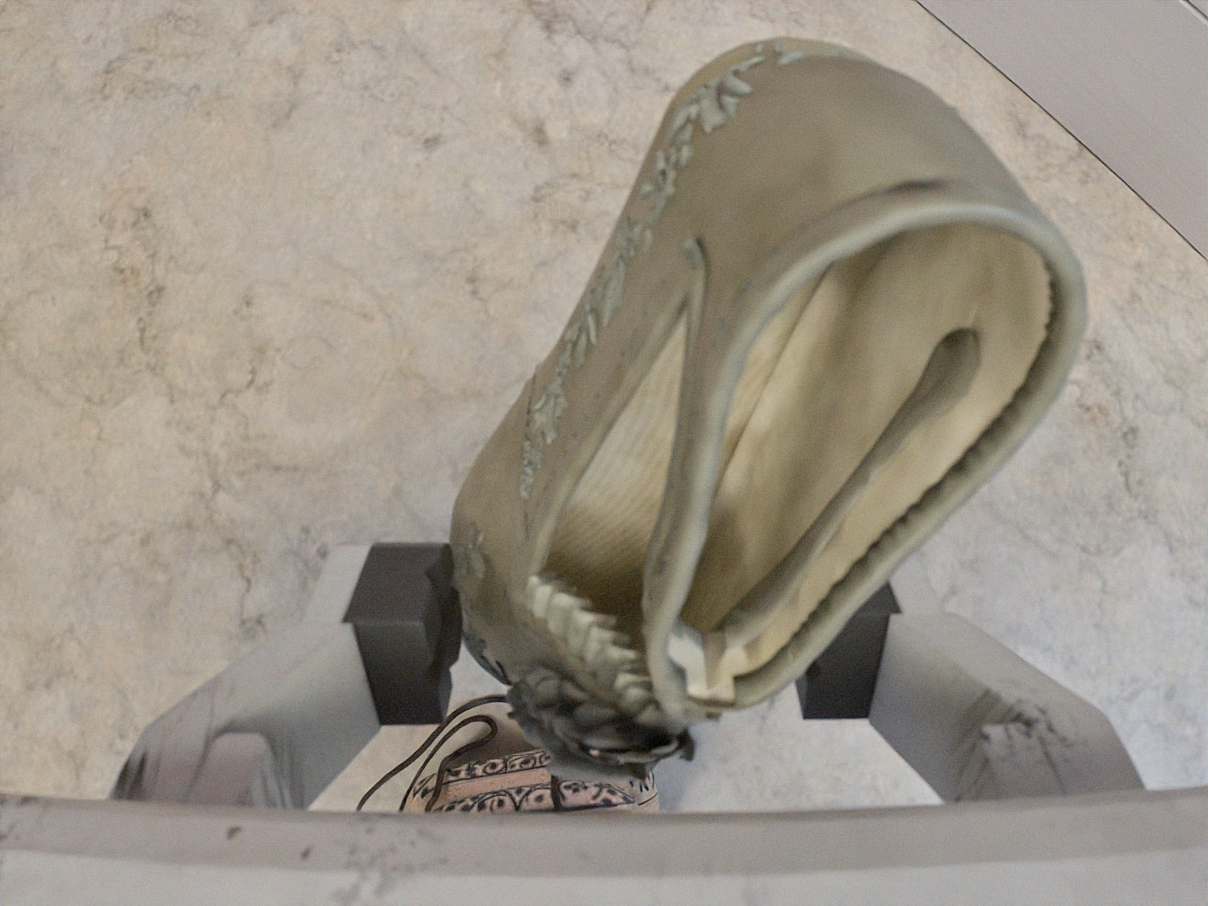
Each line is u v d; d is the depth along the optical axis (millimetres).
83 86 335
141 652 290
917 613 94
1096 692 283
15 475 303
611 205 320
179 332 313
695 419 67
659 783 280
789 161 62
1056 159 321
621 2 337
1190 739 279
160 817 65
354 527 298
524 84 330
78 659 290
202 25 339
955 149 58
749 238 62
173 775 77
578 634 93
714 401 62
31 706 287
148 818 65
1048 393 63
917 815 63
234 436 305
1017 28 305
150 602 294
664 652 76
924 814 63
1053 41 296
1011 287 69
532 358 309
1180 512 294
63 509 301
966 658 87
